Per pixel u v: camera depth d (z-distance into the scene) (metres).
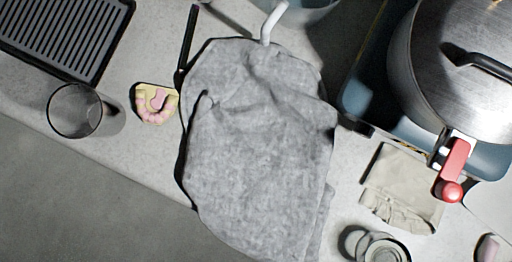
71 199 1.666
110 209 1.666
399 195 0.776
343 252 0.788
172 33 0.799
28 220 1.663
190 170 0.759
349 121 0.796
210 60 0.791
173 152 0.792
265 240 0.768
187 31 0.799
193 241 1.664
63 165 1.670
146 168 0.790
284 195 0.757
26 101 0.793
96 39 0.776
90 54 0.775
